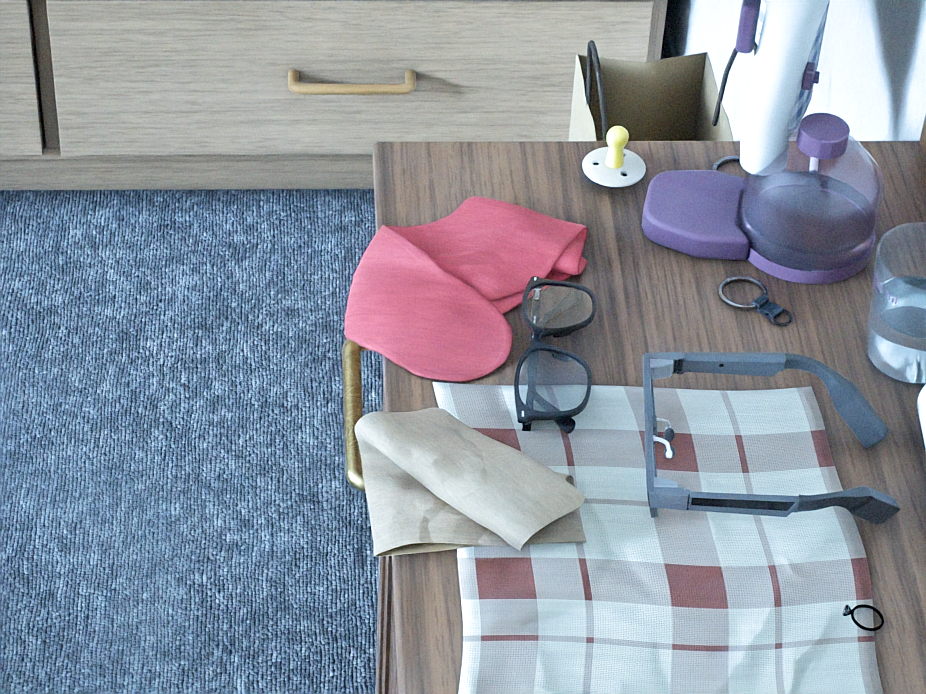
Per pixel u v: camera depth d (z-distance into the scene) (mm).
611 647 1274
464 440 1361
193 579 2360
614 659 1267
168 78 2673
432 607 1291
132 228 2783
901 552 1339
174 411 2545
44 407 2541
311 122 2729
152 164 2813
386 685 1912
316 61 2669
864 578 1320
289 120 2725
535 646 1271
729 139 2036
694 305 1498
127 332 2641
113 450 2496
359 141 2753
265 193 2845
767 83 1455
